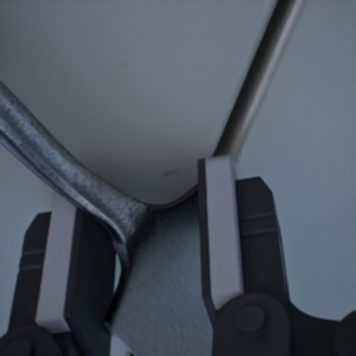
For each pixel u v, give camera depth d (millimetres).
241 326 126
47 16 152
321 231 190
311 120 172
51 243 153
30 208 177
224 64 162
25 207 177
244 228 150
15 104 147
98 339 153
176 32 157
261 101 168
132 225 157
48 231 162
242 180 159
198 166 159
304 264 196
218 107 167
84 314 147
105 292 163
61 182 153
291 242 191
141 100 165
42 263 156
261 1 155
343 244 193
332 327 130
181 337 180
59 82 160
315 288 201
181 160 174
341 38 161
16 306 149
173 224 165
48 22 153
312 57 163
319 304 204
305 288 200
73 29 154
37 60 157
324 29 160
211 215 149
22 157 152
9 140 149
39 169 152
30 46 155
